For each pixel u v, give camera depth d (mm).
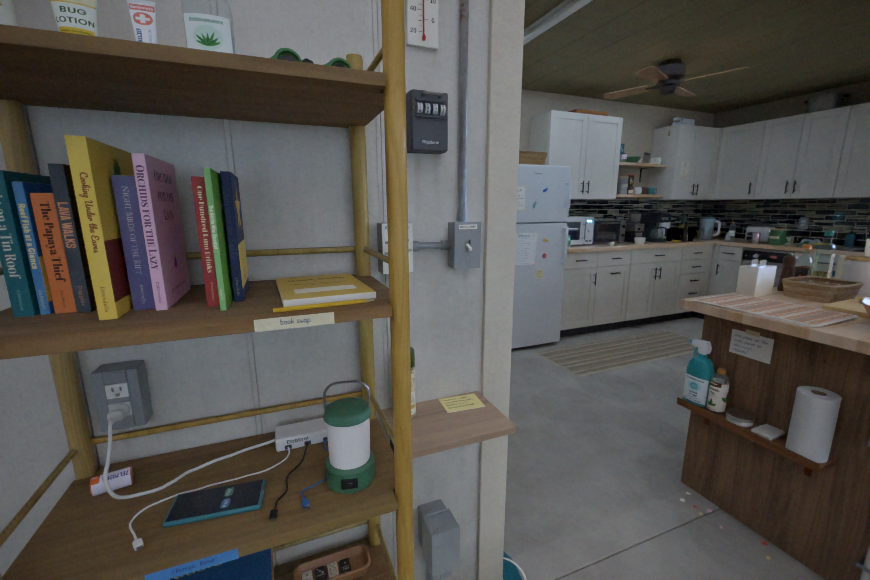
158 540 618
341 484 707
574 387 2899
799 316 1396
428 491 1123
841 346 1215
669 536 1591
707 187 4682
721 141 4575
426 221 964
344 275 831
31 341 463
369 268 899
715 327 1693
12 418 732
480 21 919
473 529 1216
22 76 510
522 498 1799
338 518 661
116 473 725
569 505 1757
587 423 2419
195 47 586
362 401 746
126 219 574
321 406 954
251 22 753
